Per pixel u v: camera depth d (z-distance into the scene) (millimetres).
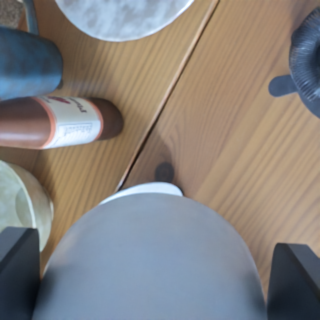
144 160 400
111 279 81
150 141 393
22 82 396
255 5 325
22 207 496
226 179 355
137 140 401
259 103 332
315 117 311
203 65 355
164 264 83
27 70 395
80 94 434
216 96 352
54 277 92
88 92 428
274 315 97
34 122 317
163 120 383
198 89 360
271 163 333
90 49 420
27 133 315
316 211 318
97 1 394
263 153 335
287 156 325
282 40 317
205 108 358
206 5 347
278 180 331
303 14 307
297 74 286
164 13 349
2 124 302
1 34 371
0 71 367
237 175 350
